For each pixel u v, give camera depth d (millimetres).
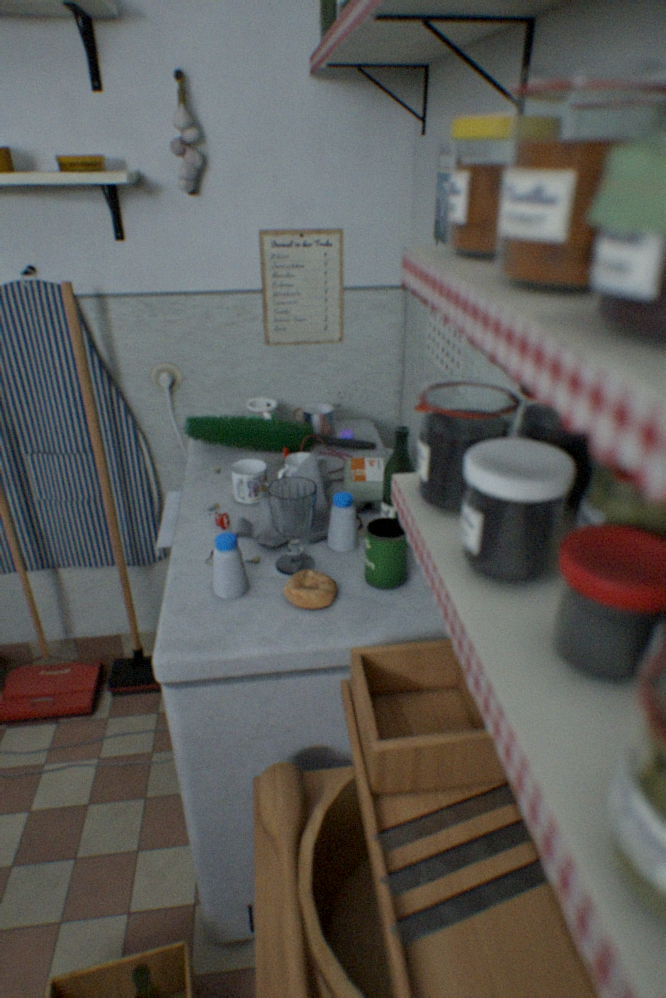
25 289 1620
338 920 855
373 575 1143
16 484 1844
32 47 1424
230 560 1099
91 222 1602
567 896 394
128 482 1883
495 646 549
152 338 1753
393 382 1902
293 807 956
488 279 527
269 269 1703
